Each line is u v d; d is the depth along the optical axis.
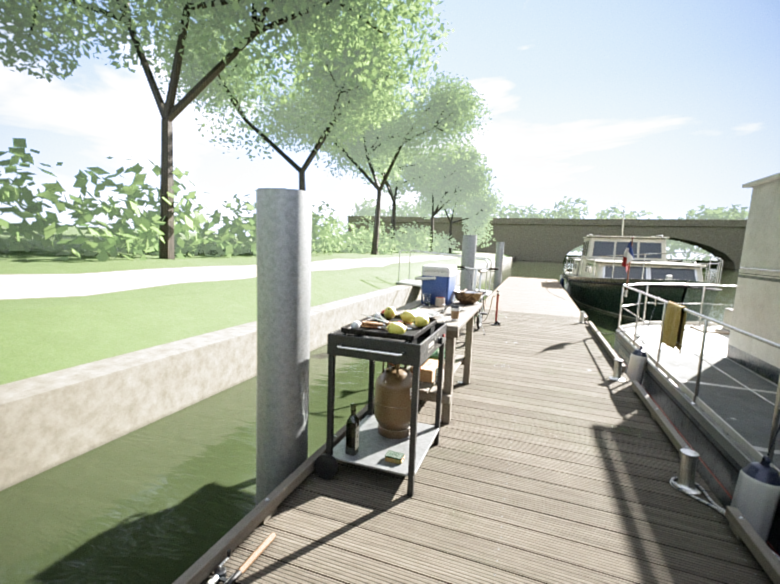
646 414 3.271
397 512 1.944
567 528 1.892
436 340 2.291
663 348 5.599
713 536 1.901
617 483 2.278
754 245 4.890
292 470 2.209
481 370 4.234
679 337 4.110
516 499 2.086
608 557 1.731
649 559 1.735
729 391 3.933
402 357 1.997
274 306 2.072
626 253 6.696
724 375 4.453
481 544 1.764
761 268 4.699
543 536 1.832
